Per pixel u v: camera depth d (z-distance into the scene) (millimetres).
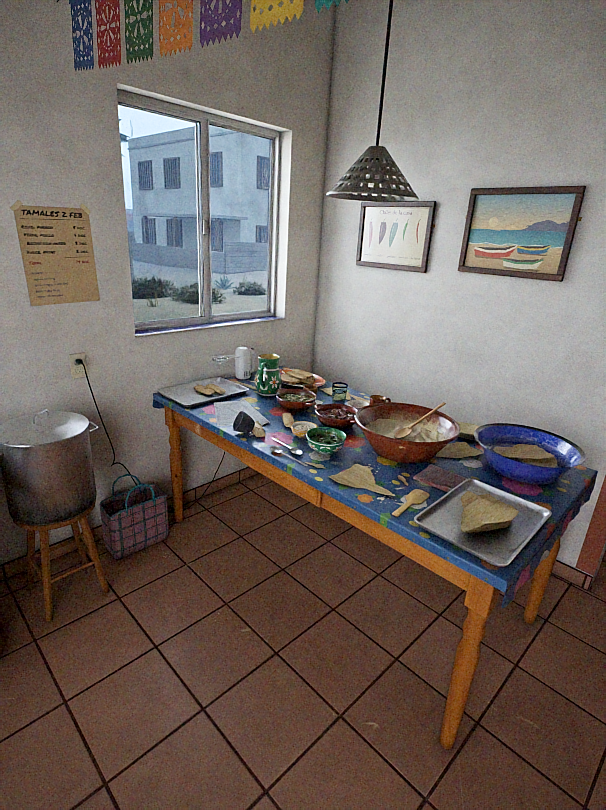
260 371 2232
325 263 2943
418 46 2239
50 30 1649
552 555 1867
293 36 2366
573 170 1904
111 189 1947
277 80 2372
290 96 2457
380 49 2378
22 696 1582
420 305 2532
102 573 2012
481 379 2377
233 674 1704
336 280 2910
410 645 1871
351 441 1898
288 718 1561
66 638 1811
